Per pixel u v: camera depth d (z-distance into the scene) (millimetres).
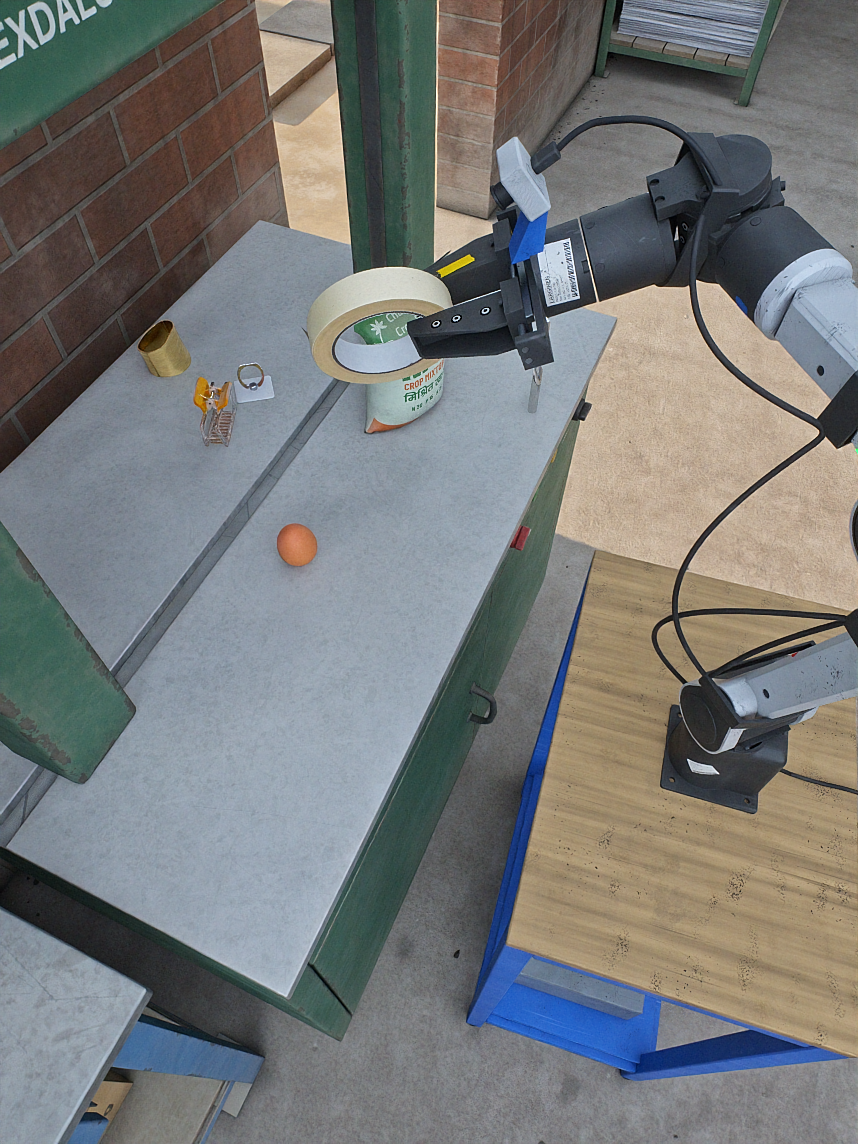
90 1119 682
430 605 859
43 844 709
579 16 2889
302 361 1088
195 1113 1111
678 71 3380
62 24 441
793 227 456
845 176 2898
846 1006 634
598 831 712
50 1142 552
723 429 2139
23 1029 592
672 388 2231
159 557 893
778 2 2900
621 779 741
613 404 2192
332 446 995
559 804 726
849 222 2724
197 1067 948
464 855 1484
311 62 3294
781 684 555
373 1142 1231
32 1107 564
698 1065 910
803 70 3396
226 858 703
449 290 572
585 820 718
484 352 539
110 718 737
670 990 639
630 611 848
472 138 2510
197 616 849
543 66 2700
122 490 950
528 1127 1244
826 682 507
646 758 753
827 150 3005
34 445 992
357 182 966
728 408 2186
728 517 1962
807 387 2239
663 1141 1235
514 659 1726
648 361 2297
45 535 910
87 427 1011
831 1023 627
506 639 1436
